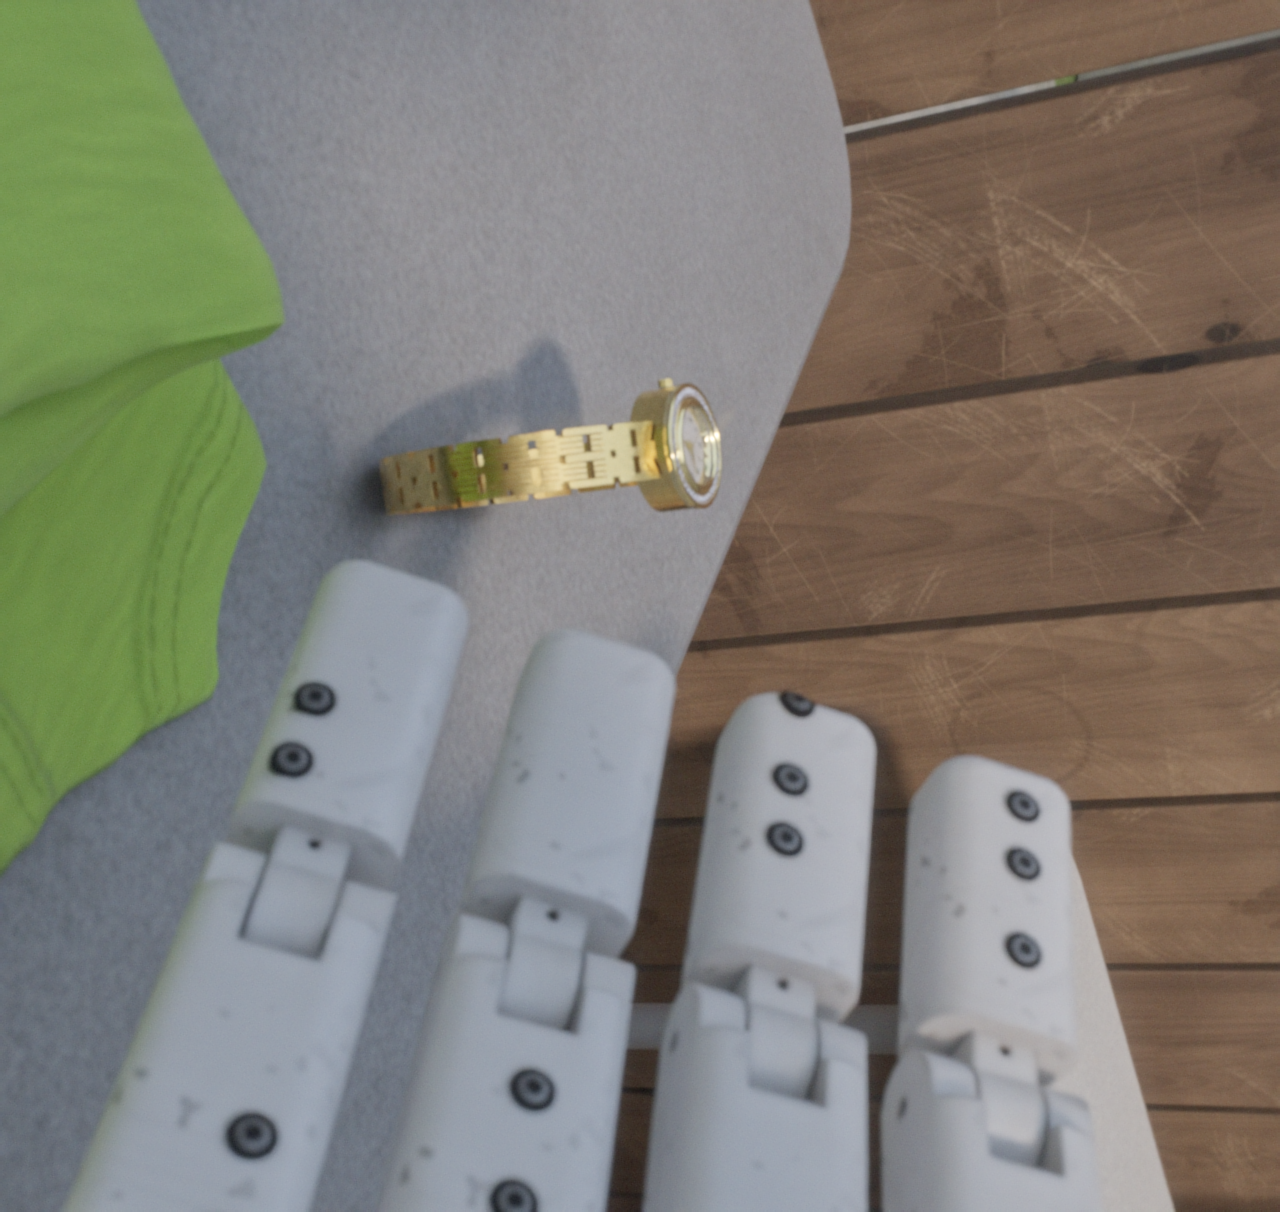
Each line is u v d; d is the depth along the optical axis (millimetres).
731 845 146
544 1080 123
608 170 424
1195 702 949
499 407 362
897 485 914
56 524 232
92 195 193
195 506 259
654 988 1263
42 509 229
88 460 237
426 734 144
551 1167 118
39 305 184
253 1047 118
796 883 144
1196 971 1087
